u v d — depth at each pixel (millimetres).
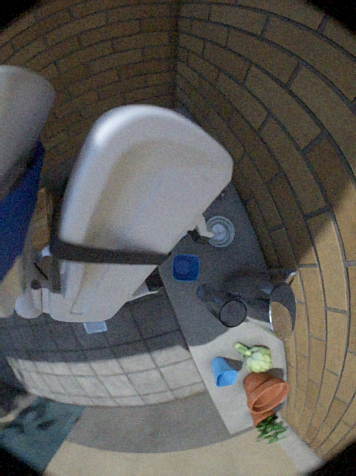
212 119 446
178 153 55
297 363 332
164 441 433
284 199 310
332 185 170
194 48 263
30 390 753
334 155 142
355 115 65
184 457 263
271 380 294
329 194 184
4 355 816
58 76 271
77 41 159
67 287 67
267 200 375
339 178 150
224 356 414
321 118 127
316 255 255
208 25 141
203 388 951
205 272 460
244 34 109
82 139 683
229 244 476
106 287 105
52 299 87
